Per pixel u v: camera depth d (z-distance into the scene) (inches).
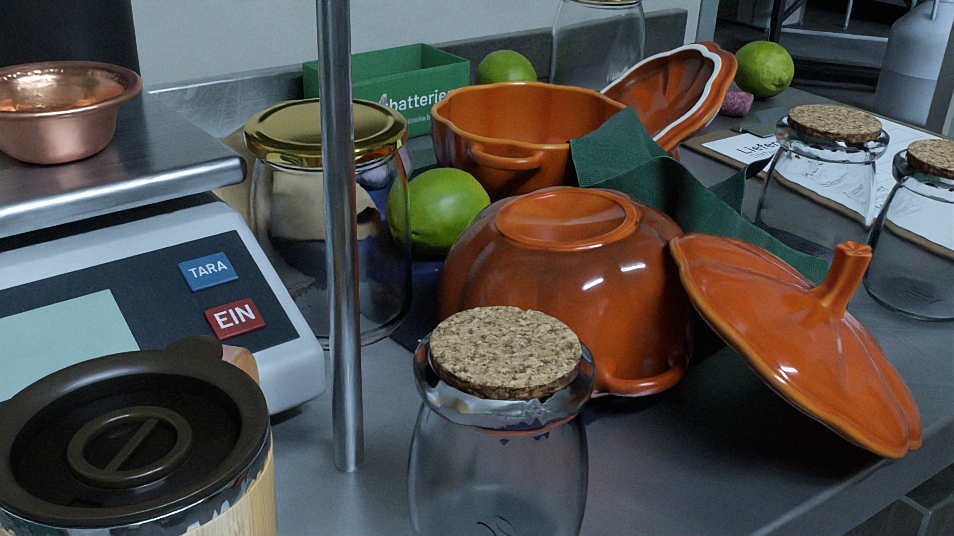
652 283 18.55
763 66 36.85
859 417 16.24
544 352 13.78
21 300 16.50
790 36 170.99
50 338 16.19
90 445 11.45
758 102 37.81
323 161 14.51
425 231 23.45
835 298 17.98
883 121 35.60
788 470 17.62
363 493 16.68
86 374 12.18
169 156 19.05
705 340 21.48
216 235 18.71
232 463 10.63
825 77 164.05
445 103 27.69
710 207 21.02
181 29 31.12
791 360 16.10
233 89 31.84
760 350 16.22
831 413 16.04
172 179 18.41
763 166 24.86
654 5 43.54
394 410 18.86
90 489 10.76
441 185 23.61
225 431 11.77
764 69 36.85
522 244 19.09
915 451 18.73
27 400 11.61
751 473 17.51
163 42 30.94
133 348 16.55
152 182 18.19
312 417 18.57
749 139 33.31
